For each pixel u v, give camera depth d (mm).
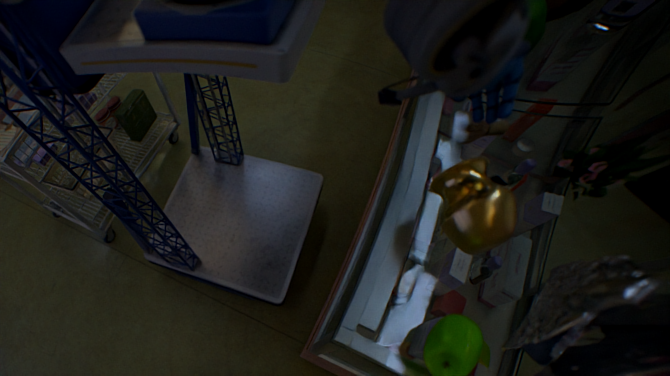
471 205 299
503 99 297
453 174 323
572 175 358
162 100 1715
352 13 1709
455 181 326
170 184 1553
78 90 410
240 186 1284
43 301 1531
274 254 1199
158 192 1554
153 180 1576
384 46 1596
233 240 1237
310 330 1297
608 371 265
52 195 1026
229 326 1352
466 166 309
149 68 323
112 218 1431
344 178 1419
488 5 162
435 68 196
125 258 1500
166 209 1315
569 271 322
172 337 1380
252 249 1217
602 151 340
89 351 1427
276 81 292
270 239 1215
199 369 1332
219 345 1341
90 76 395
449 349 295
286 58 259
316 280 1337
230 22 236
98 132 505
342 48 1634
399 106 1472
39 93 415
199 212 1287
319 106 1537
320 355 757
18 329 1524
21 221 1689
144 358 1379
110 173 694
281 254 1195
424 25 175
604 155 343
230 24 239
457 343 290
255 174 1287
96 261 1524
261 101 1597
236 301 1371
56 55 335
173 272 1444
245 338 1331
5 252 1661
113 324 1436
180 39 275
